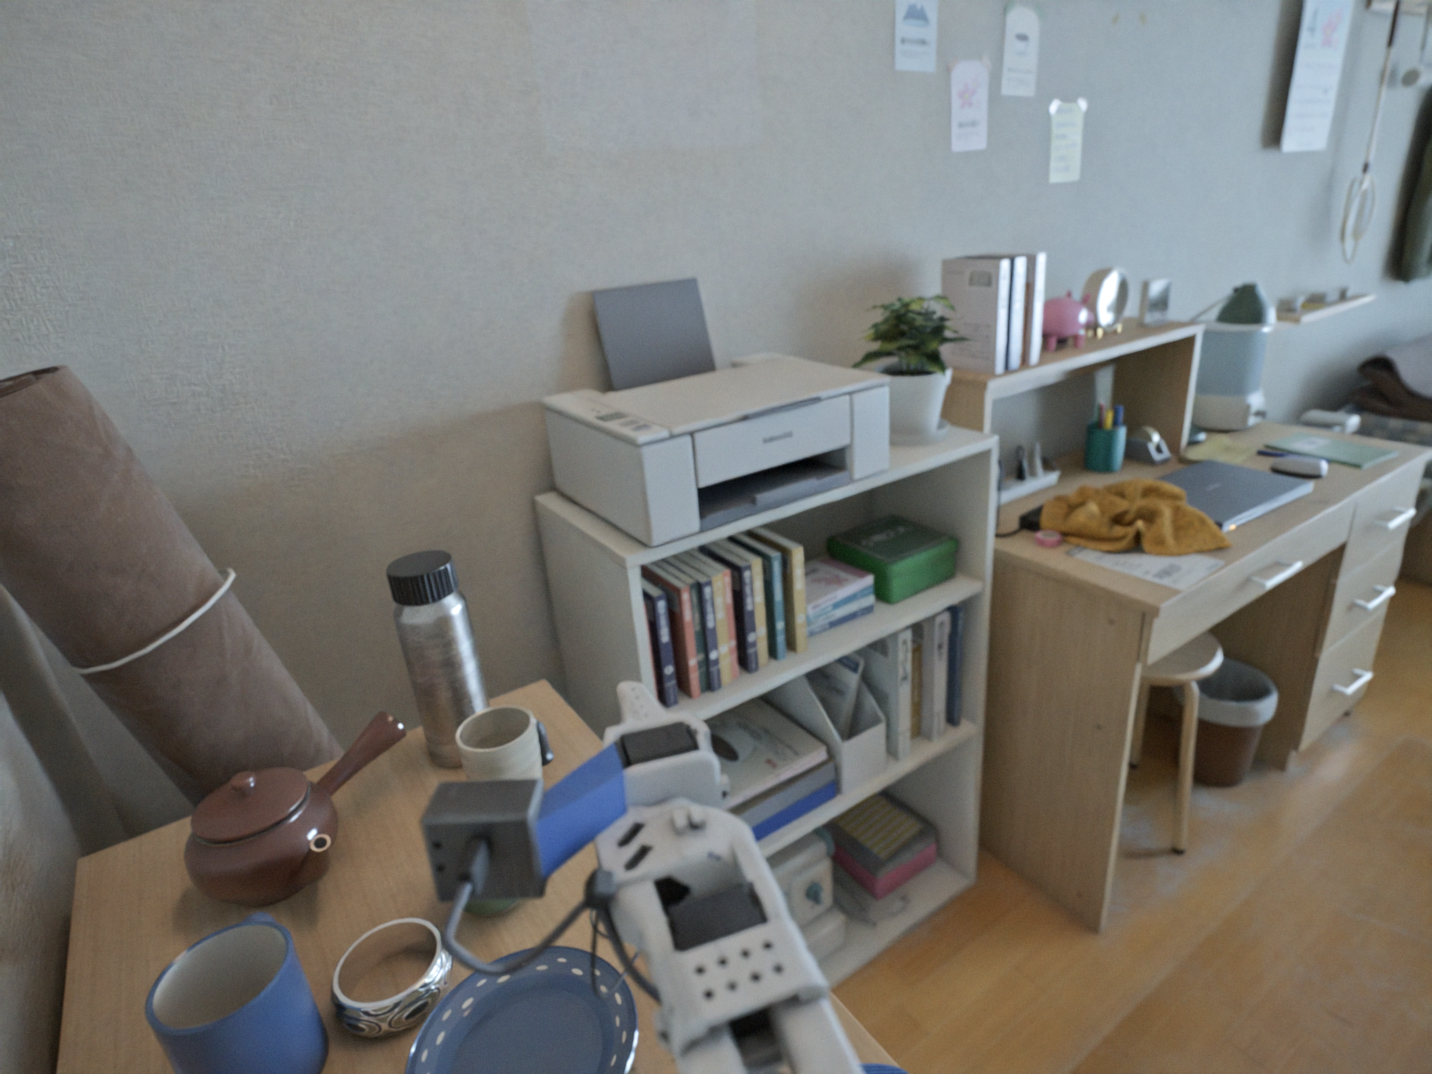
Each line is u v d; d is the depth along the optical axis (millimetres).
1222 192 2085
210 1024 461
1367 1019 1375
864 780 1406
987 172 1589
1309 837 1746
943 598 1376
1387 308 2904
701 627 1129
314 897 665
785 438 1060
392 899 658
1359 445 1855
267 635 1072
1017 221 1677
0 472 683
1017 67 1556
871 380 1120
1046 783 1568
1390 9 2290
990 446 1320
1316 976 1453
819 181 1371
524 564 1256
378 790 784
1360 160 2472
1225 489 1624
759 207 1319
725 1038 264
